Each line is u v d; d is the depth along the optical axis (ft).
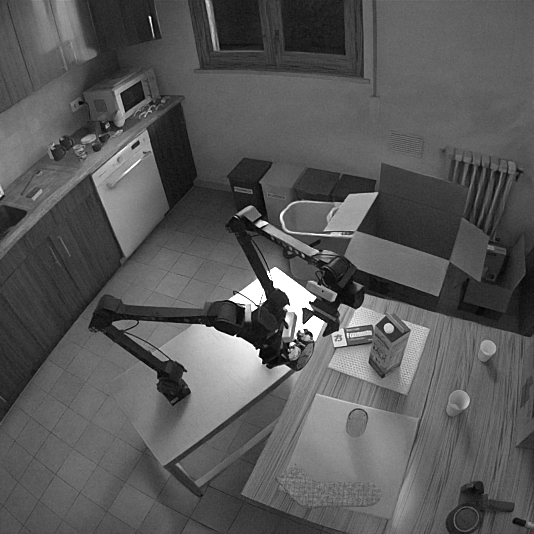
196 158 11.128
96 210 8.239
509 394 3.945
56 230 7.332
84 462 6.329
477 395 4.028
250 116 9.384
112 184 8.185
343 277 3.959
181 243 10.146
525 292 7.515
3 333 6.550
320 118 8.635
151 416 4.967
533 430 3.158
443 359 4.431
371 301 5.175
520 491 3.128
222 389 5.169
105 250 8.817
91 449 6.515
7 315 6.584
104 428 6.815
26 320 7.056
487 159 7.107
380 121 8.033
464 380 4.191
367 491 3.489
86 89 8.988
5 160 7.482
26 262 6.797
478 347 4.457
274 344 3.809
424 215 6.295
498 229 8.406
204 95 9.456
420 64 6.709
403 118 7.732
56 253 7.472
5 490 5.843
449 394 4.107
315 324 5.733
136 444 6.566
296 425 4.136
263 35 7.585
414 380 4.308
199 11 7.722
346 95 7.946
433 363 4.417
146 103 9.464
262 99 8.897
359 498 3.451
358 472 3.671
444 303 7.964
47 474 6.139
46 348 7.691
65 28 6.632
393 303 5.106
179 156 10.459
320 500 3.495
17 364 6.983
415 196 6.146
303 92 8.332
